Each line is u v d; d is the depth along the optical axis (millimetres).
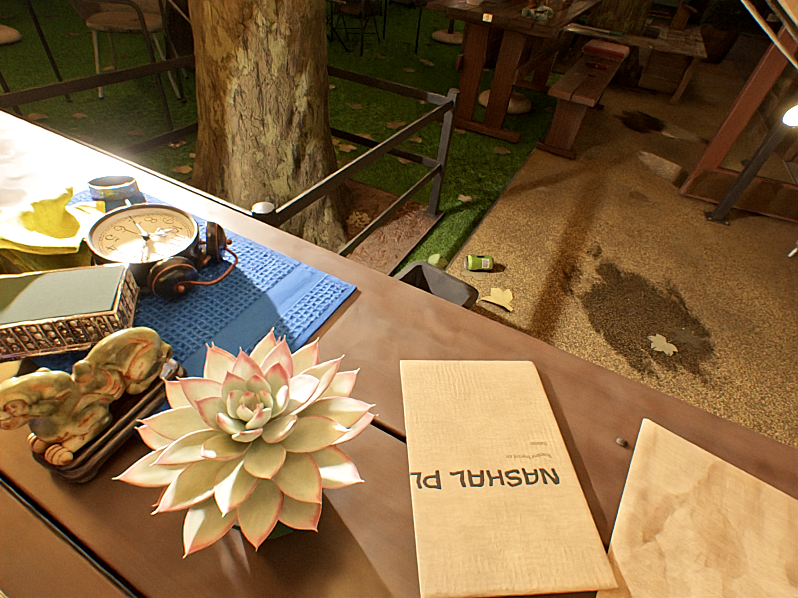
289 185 1540
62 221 546
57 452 297
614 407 426
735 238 2237
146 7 2924
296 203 1015
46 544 292
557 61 4860
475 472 357
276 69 1303
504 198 2312
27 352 377
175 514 314
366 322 481
